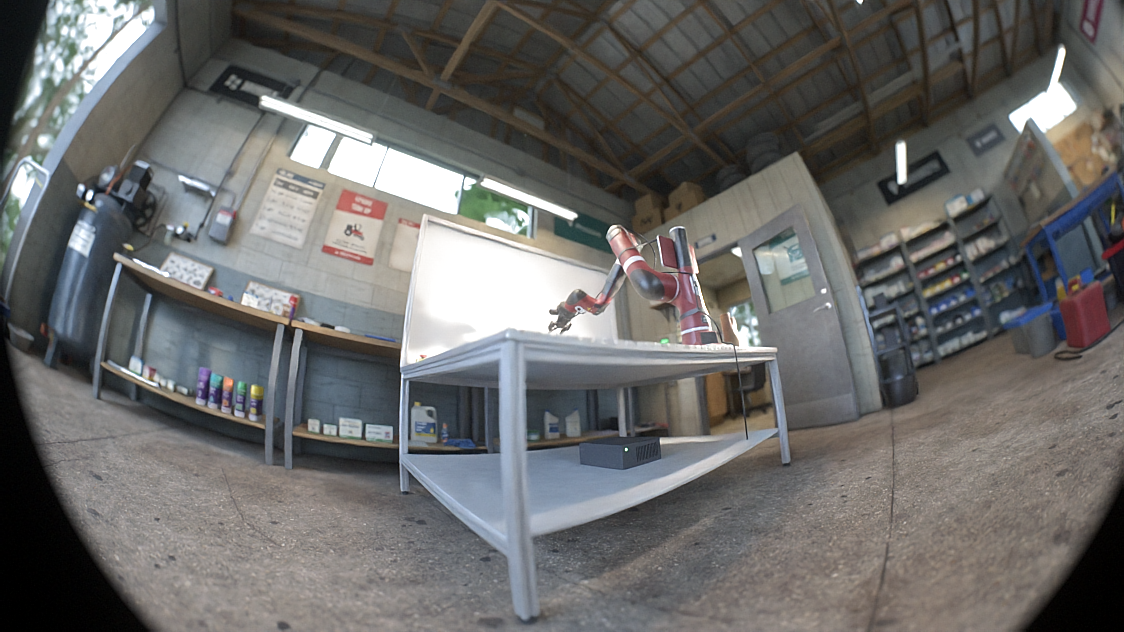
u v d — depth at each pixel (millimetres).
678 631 307
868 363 1984
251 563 222
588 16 3668
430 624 298
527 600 393
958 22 2113
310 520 589
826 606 236
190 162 1362
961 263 2760
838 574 318
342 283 2161
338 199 2360
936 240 3025
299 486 843
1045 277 1299
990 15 1615
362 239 2404
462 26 3539
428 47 3644
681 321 1383
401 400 1409
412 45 3084
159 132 1098
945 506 307
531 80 4931
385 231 2584
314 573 324
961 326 2595
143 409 534
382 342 1702
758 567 479
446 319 1822
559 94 5196
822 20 3211
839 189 4757
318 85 2477
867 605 178
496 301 2101
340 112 2599
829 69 3747
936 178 3304
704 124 4044
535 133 3909
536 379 1687
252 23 1922
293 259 1926
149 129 992
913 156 3664
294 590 225
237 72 1785
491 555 690
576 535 885
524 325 2165
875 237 4084
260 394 1142
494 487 880
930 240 3294
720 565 543
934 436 763
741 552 584
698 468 985
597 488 879
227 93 1692
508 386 621
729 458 1049
